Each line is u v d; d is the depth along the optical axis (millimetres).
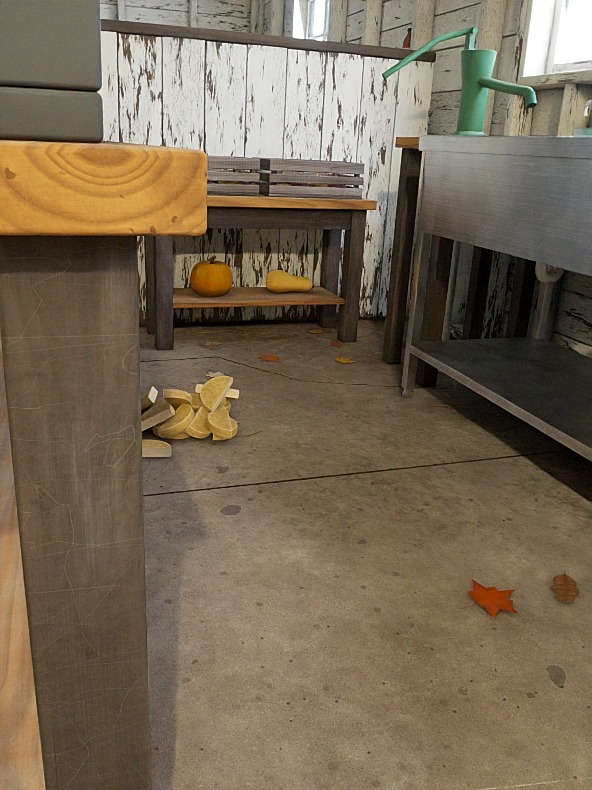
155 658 1203
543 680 1195
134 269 362
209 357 2907
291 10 5143
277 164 2880
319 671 1193
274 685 1156
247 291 3230
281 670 1190
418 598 1403
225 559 1502
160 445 1971
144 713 459
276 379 2672
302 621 1317
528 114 2816
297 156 3262
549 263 1736
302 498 1780
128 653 439
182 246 3233
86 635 425
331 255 3347
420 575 1480
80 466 388
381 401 2496
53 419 374
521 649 1269
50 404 371
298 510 1720
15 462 376
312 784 977
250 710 1102
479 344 2530
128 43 2881
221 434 2059
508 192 1872
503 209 1898
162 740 1037
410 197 2713
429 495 1829
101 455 389
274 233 3348
